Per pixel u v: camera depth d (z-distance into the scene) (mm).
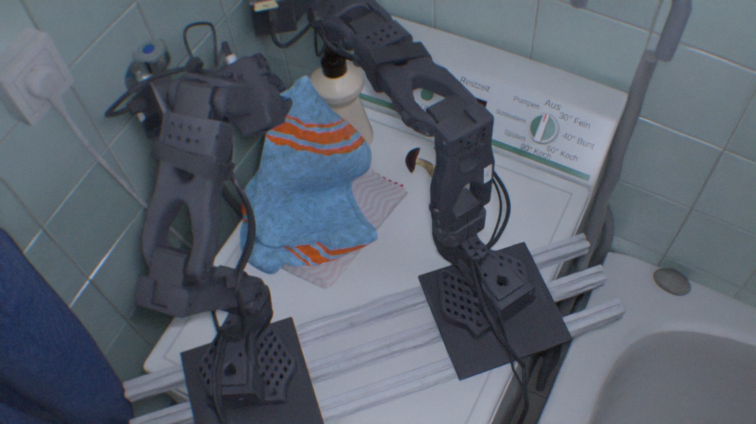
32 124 702
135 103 545
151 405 1270
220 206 1245
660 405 1387
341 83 782
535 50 899
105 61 819
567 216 851
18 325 647
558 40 866
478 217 695
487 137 586
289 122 680
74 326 739
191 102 490
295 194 787
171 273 515
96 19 771
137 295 516
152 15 864
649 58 761
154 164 1009
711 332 1132
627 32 803
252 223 551
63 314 721
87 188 885
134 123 926
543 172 885
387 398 729
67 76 724
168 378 724
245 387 642
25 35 668
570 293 789
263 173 726
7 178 738
